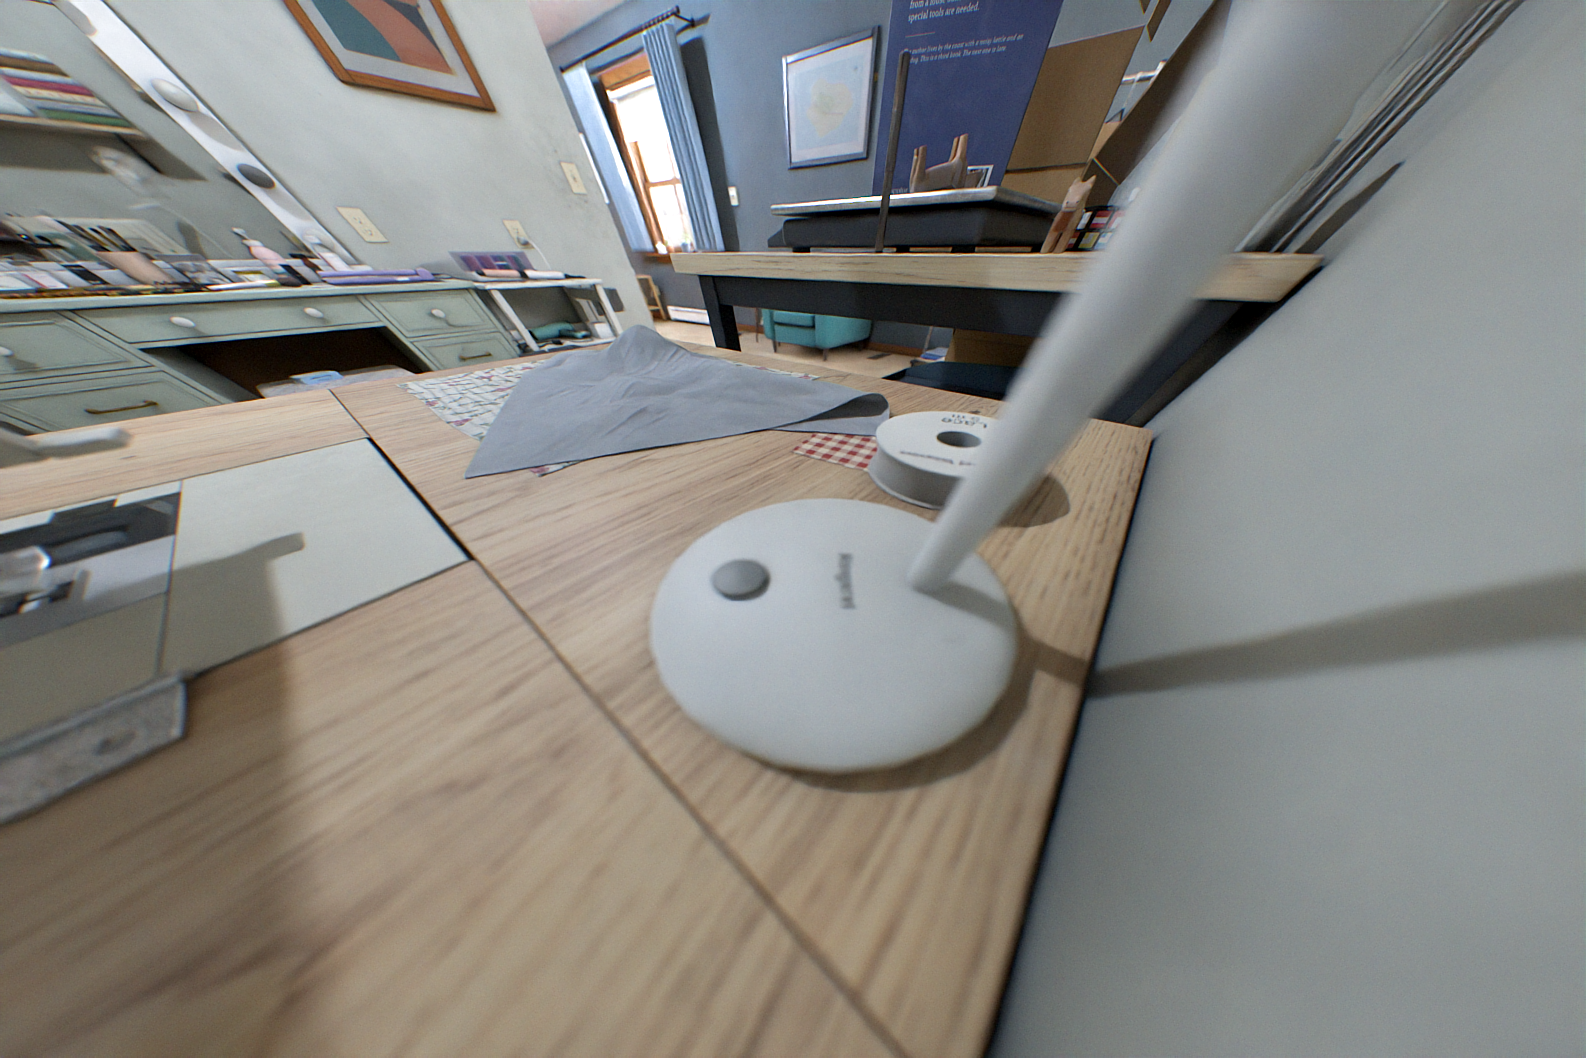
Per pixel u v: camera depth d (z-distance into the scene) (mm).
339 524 150
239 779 78
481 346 1356
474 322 1303
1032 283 242
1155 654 85
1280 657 58
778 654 85
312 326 1053
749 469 187
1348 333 112
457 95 1217
